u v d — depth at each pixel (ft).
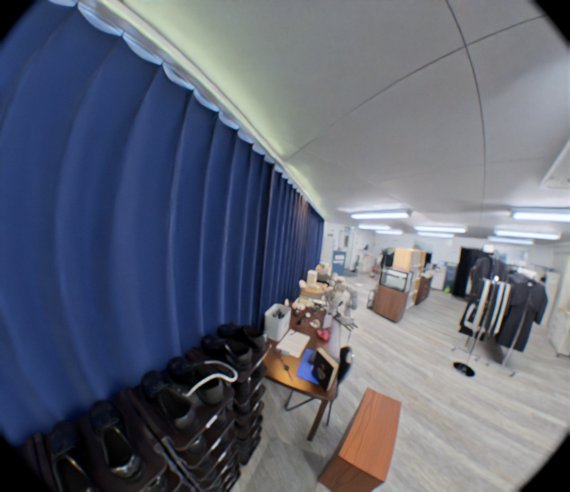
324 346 4.000
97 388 0.703
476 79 0.697
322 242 15.854
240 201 2.867
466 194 3.490
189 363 1.518
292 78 1.486
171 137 1.446
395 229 18.112
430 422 2.354
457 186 3.231
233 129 2.377
